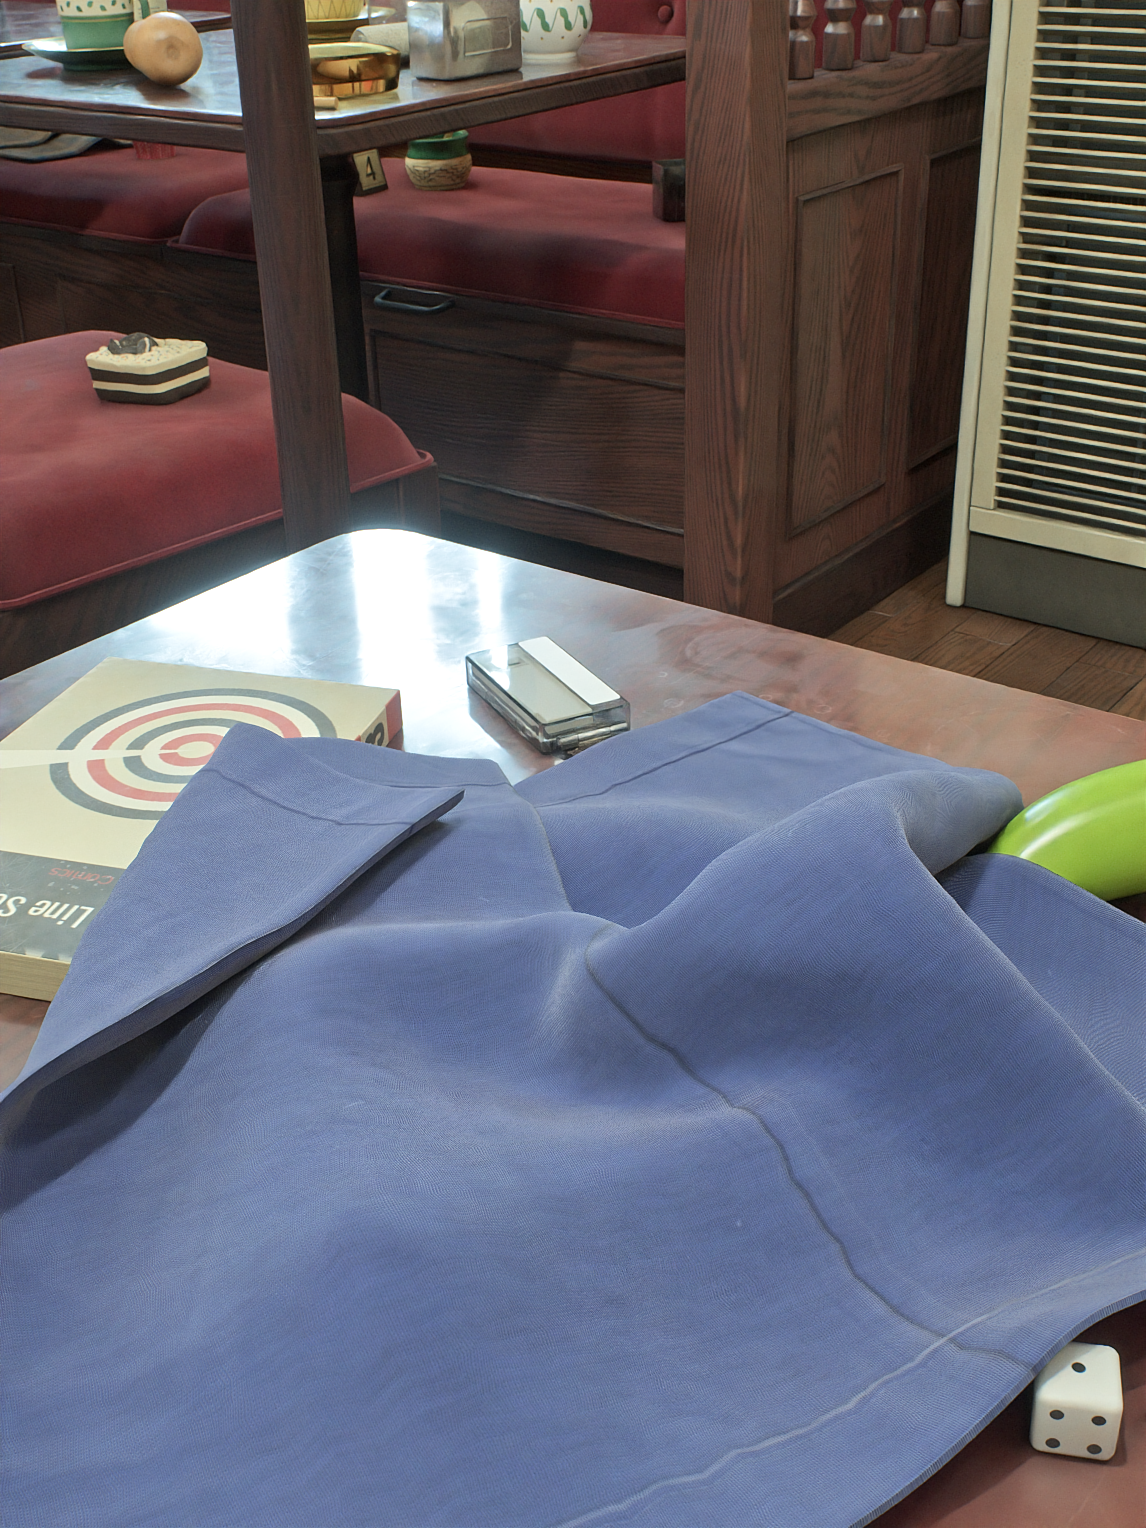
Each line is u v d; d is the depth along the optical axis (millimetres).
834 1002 399
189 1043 423
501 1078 423
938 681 632
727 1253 368
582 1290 349
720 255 1666
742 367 1701
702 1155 381
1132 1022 445
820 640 666
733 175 1624
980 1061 390
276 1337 334
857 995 397
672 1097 410
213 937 441
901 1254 375
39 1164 401
